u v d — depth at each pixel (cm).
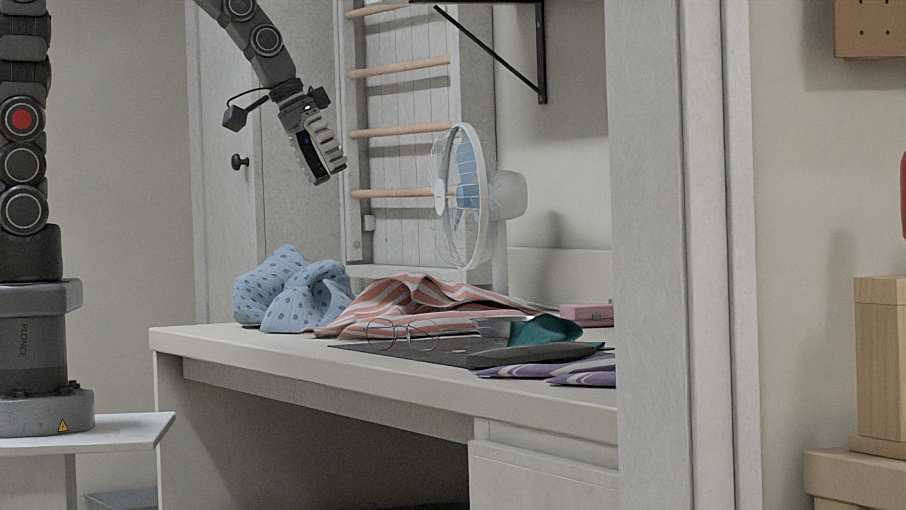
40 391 273.8
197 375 344.5
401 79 418.3
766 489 183.5
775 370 183.6
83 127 497.9
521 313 316.7
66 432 272.8
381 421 274.3
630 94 186.4
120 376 502.2
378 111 429.6
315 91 285.9
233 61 445.7
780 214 183.6
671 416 182.3
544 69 363.8
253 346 304.8
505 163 380.0
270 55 282.8
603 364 239.3
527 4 369.4
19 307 271.9
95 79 498.8
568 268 355.3
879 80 187.2
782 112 183.5
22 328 273.0
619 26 187.6
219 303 461.2
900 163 178.8
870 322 177.5
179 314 507.5
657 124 182.3
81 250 498.2
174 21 505.9
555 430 219.5
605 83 345.2
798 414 184.6
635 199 186.4
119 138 501.2
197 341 328.3
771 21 182.9
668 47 180.1
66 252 496.8
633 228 186.9
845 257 186.2
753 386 180.9
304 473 360.3
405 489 367.4
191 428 352.6
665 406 183.2
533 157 369.8
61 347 276.5
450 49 383.3
